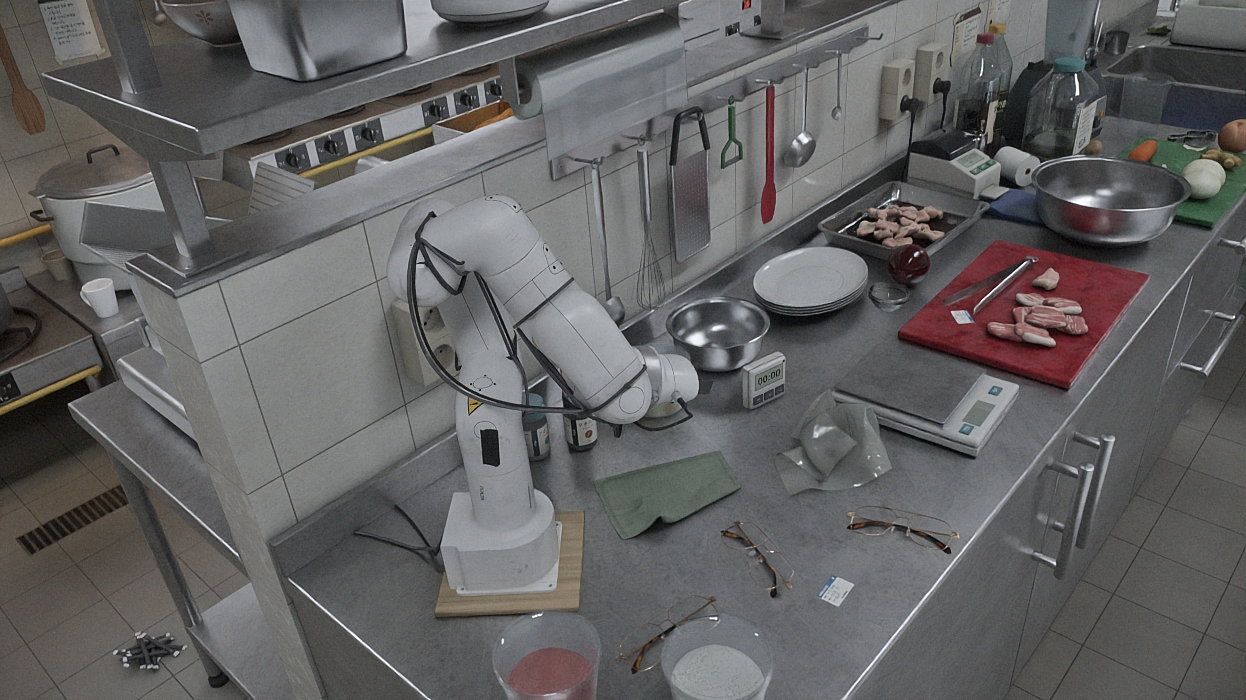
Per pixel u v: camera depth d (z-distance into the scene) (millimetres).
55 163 3228
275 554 1241
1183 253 1876
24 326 2954
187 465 1597
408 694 1111
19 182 3163
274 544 1235
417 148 4337
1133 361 1768
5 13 2983
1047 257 1867
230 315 1104
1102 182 2053
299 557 1270
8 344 2859
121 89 1011
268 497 1224
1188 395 2505
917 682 1312
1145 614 2186
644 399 1049
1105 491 1987
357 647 1170
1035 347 1592
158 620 2383
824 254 1903
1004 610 1597
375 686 1206
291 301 1159
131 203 2913
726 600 1178
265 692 1920
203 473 1575
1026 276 1806
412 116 3406
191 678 2217
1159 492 2535
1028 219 2041
